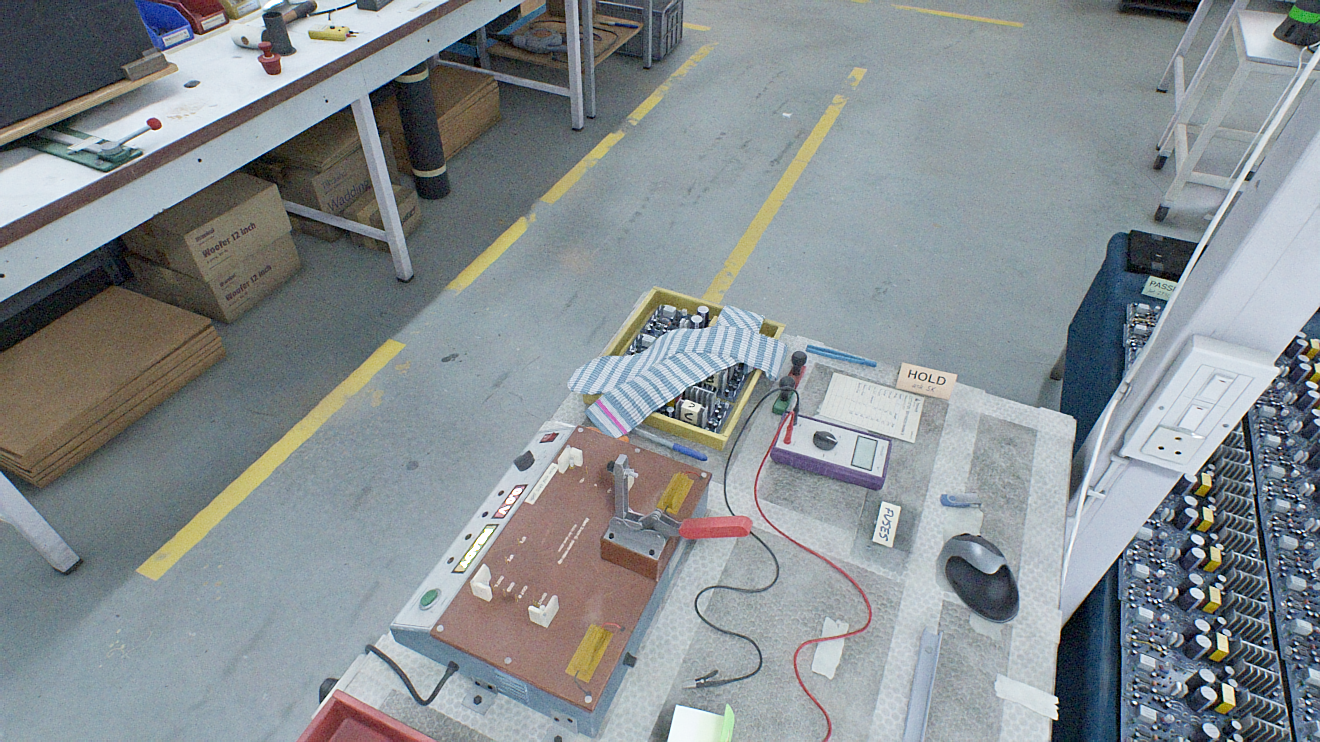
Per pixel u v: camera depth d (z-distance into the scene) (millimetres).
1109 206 3117
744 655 939
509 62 4037
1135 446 1036
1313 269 853
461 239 2878
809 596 998
